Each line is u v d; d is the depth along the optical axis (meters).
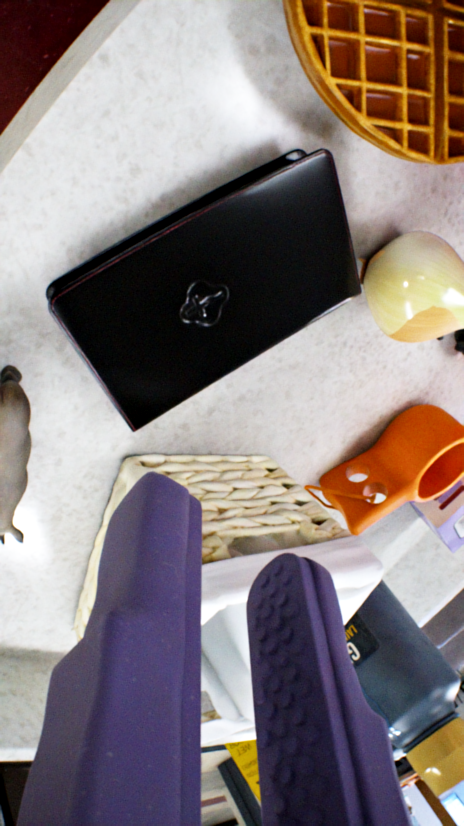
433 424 0.464
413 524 0.668
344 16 0.222
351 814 0.057
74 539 0.405
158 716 0.052
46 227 0.259
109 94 0.232
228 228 0.272
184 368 0.315
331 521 0.383
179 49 0.231
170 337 0.297
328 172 0.276
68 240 0.269
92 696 0.051
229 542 0.337
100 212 0.267
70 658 0.062
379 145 0.257
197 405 0.379
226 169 0.283
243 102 0.262
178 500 0.088
